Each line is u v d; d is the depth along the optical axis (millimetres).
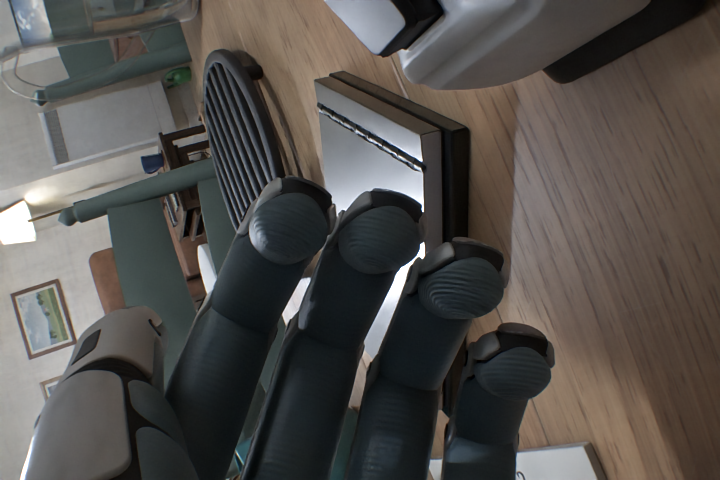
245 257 118
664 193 145
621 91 147
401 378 127
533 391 96
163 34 859
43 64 4137
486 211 218
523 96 182
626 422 181
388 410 124
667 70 133
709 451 152
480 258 100
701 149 131
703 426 152
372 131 242
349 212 108
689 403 155
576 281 185
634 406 176
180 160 2924
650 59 136
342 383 129
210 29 486
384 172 244
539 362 95
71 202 4592
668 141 139
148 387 88
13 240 4041
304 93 341
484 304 100
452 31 114
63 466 65
